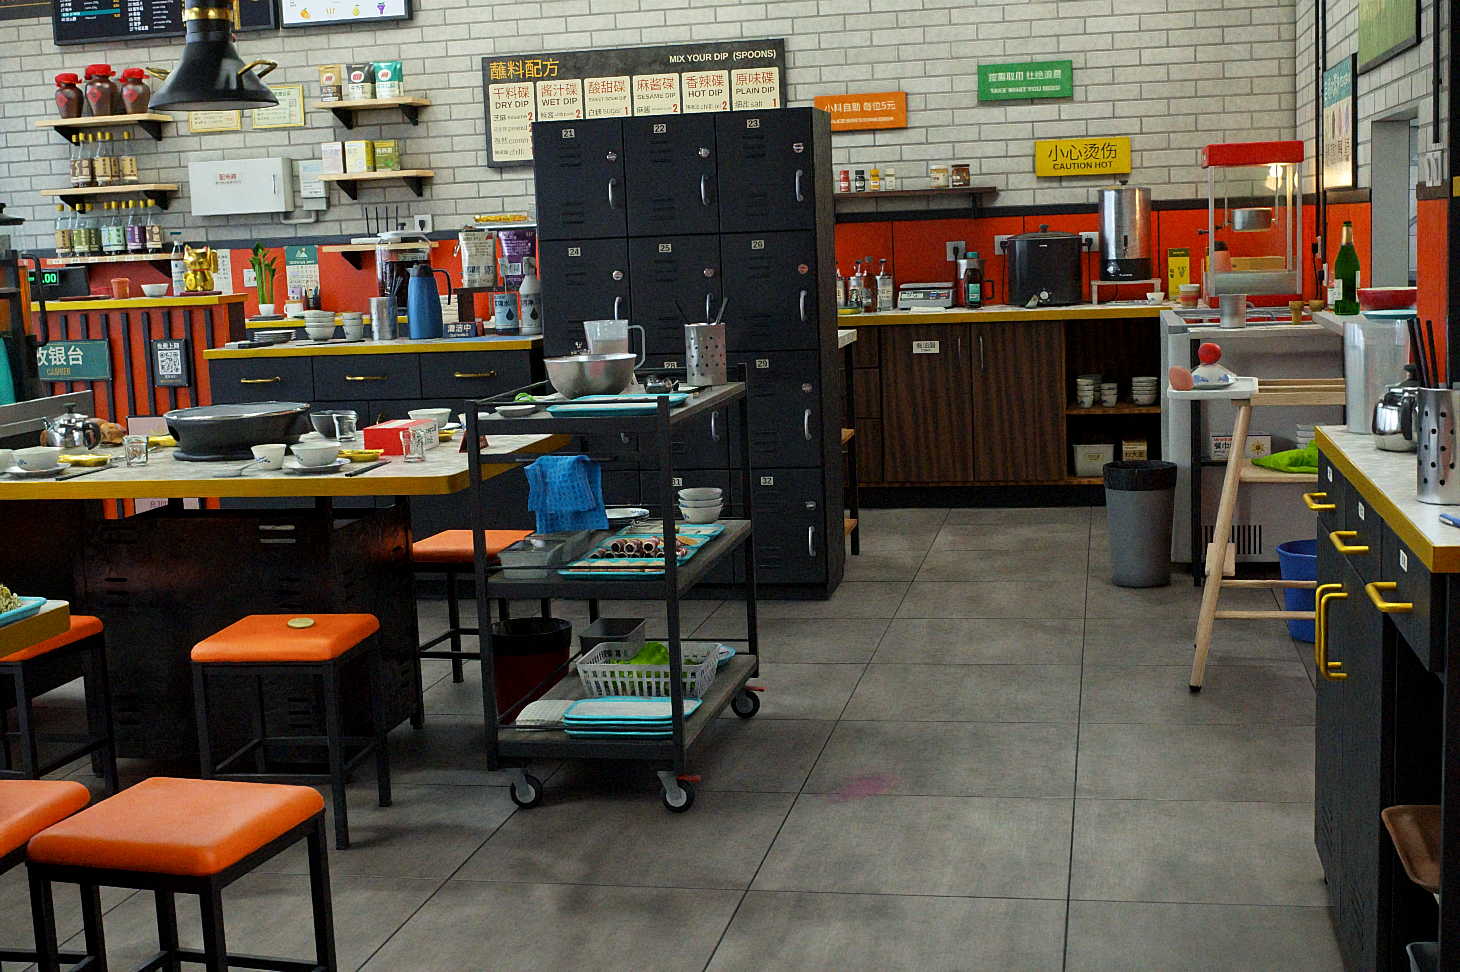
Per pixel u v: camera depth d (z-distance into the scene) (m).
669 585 3.817
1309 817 3.726
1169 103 8.092
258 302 9.085
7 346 4.908
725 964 3.108
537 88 8.617
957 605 5.936
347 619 3.930
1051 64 8.146
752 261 5.936
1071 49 8.139
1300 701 4.606
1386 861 2.541
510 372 6.144
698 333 4.464
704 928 3.274
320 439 4.678
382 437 4.256
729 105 8.450
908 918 3.280
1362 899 2.703
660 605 6.132
